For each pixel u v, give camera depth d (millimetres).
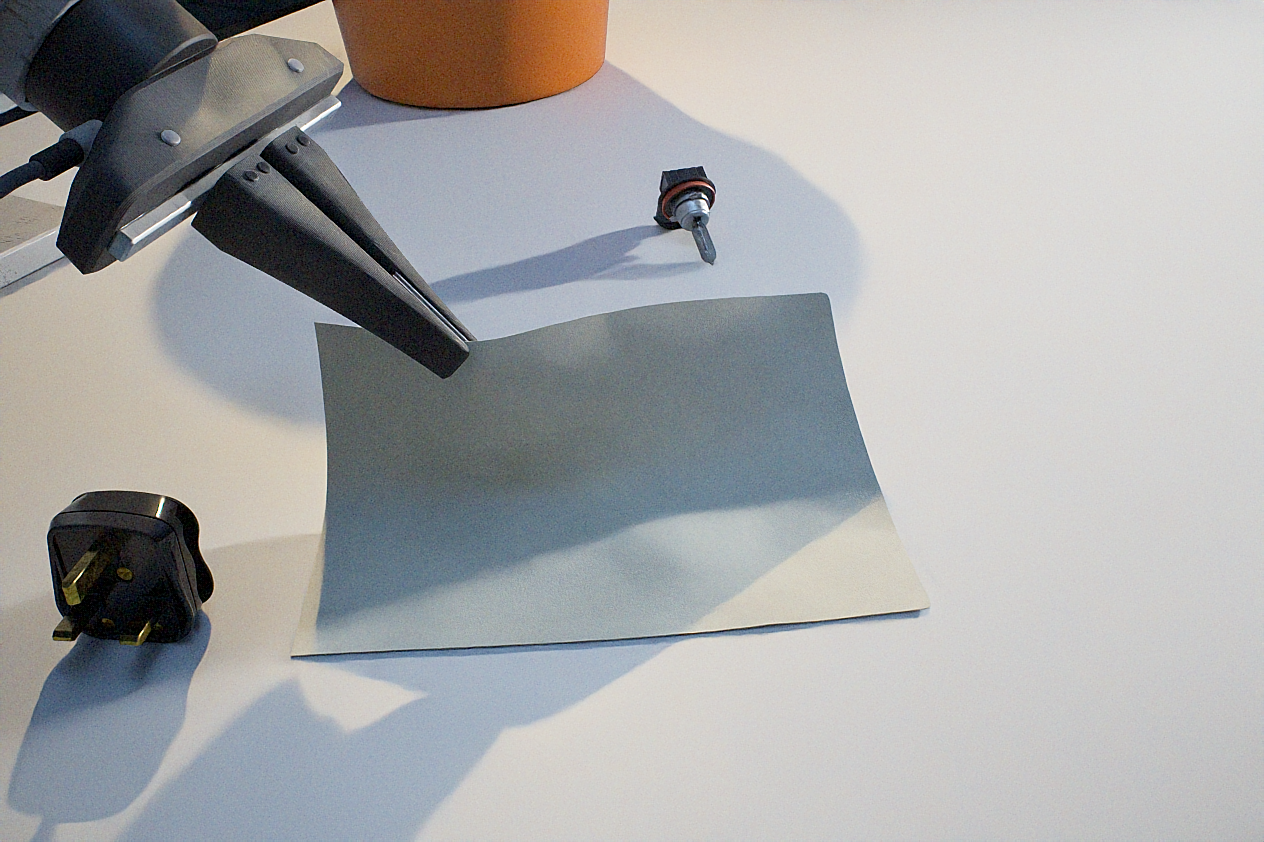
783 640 398
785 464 467
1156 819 335
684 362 463
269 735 370
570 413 448
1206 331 557
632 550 434
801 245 645
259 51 419
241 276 635
